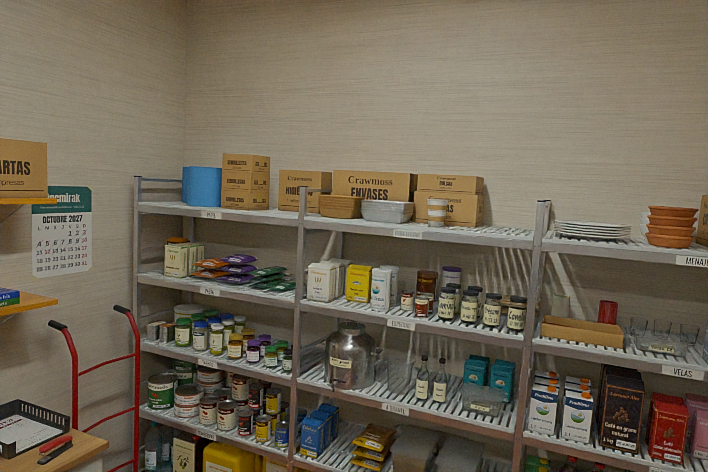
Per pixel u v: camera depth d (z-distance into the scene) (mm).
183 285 2529
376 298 2135
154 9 2716
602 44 2086
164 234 2942
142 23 2652
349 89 2559
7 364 2173
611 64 2078
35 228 2226
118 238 2644
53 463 1849
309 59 2637
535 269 1839
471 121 2326
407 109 2444
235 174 2420
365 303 2260
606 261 2145
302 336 2790
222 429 2532
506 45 2238
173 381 2738
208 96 2919
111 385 2695
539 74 2192
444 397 2095
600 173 2127
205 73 2914
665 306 2069
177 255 2559
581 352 1800
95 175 2481
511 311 1919
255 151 2818
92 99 2425
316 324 2748
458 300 2113
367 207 2152
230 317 2752
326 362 2256
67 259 2383
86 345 2528
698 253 1631
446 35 2341
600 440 1824
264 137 2787
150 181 2806
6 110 2068
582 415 1837
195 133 2979
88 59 2386
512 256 2300
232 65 2834
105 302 2608
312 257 2725
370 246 2581
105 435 2690
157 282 2598
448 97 2360
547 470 2037
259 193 2469
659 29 2001
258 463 2699
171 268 2583
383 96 2489
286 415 2525
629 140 2074
